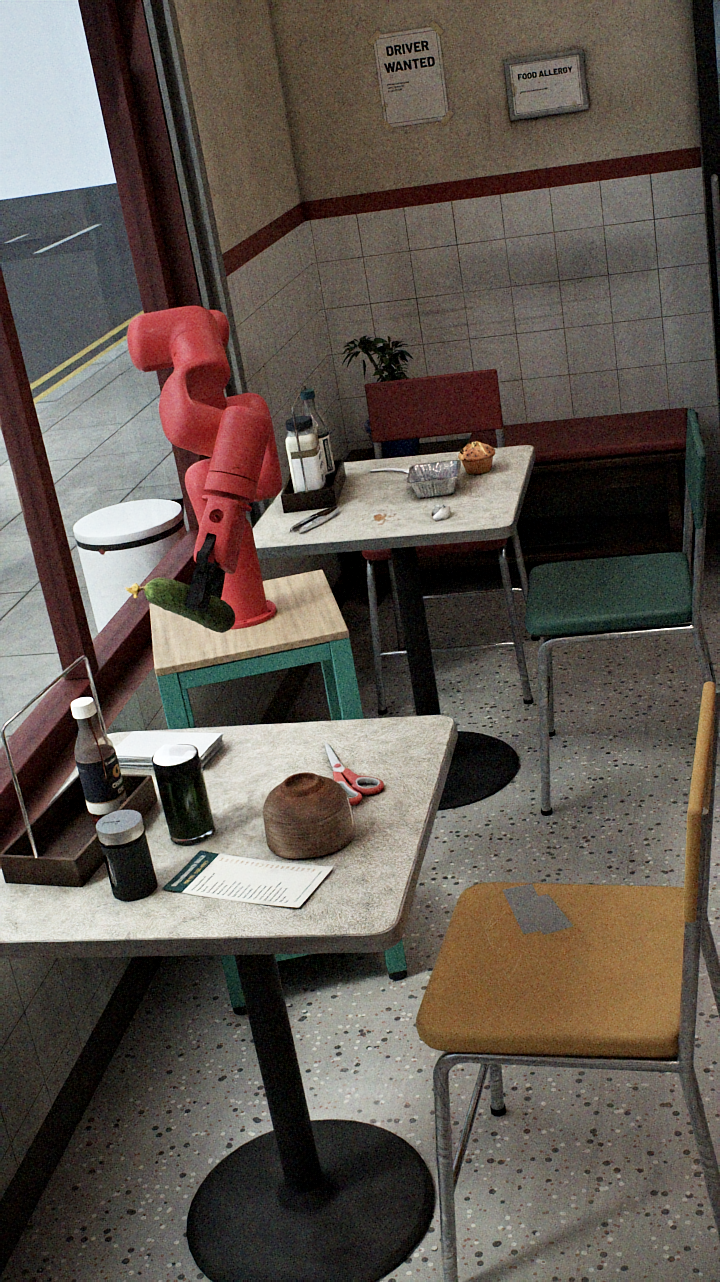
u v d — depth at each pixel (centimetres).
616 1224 233.7
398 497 348.9
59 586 303.9
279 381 440.5
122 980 299.7
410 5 450.7
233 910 195.8
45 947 196.4
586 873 326.1
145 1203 254.0
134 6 350.0
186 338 240.2
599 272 471.5
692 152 452.2
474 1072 271.7
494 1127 257.8
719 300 399.5
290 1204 242.6
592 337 480.1
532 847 339.3
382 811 213.8
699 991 283.0
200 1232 243.5
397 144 467.6
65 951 196.1
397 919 188.2
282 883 199.9
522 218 469.4
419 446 499.2
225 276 375.9
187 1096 278.0
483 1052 207.4
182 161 363.1
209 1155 262.4
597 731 386.2
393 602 446.0
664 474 455.7
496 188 467.3
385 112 464.1
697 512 320.1
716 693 214.7
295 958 313.6
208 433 225.8
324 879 199.4
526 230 470.6
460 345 489.3
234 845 211.5
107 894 204.5
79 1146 269.9
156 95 357.2
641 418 474.3
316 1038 287.9
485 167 465.4
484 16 448.0
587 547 473.8
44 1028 265.2
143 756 237.1
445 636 459.0
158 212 368.5
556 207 466.1
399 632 450.6
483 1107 262.9
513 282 477.9
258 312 424.5
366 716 415.7
